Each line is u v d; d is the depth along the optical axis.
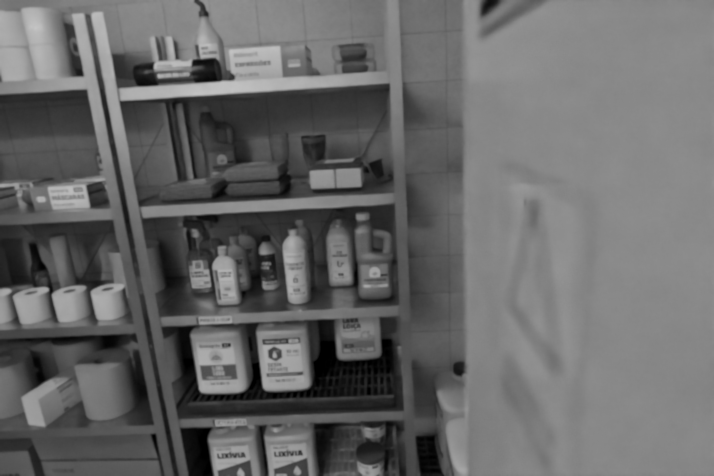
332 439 2.195
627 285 0.183
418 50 1.880
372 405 1.735
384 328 2.195
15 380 1.850
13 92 1.456
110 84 1.437
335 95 1.932
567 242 0.238
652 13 0.158
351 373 1.970
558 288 0.253
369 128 1.963
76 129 1.995
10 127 2.000
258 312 1.628
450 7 1.837
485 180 0.414
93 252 2.135
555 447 0.271
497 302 0.394
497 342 0.401
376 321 1.937
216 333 1.731
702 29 0.134
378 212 2.054
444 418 1.911
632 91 0.172
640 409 0.178
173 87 1.440
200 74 1.454
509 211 0.341
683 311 0.149
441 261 2.104
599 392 0.212
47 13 1.426
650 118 0.162
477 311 0.480
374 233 1.628
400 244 1.544
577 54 0.217
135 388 1.883
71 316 1.695
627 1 0.173
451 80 1.906
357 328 1.936
